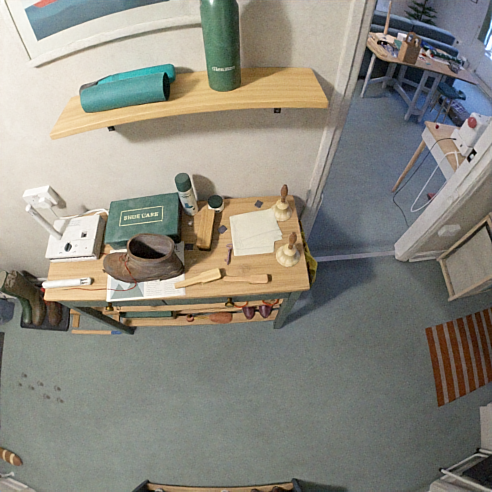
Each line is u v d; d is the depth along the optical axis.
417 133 2.504
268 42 0.536
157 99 0.514
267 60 0.581
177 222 0.927
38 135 0.677
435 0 3.515
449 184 1.207
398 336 1.594
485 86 3.262
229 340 1.632
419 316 1.644
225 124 0.764
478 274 1.382
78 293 0.893
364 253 1.870
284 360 1.568
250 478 1.236
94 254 0.914
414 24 2.240
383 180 2.180
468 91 3.174
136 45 0.505
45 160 0.777
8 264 1.482
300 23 0.488
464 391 1.359
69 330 1.647
